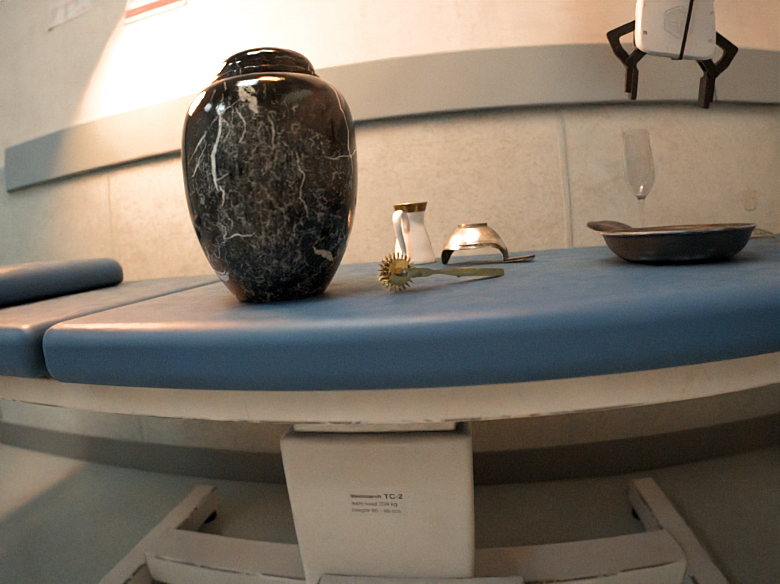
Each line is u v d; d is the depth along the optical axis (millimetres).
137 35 1104
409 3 1003
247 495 1097
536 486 1040
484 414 366
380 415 378
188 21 1080
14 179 1181
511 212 1018
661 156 957
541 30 969
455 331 325
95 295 684
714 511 784
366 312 351
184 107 1078
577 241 1003
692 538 641
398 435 565
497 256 809
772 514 707
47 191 1187
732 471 909
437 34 1002
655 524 719
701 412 991
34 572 691
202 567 682
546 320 317
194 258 1131
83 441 1241
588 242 999
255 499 1077
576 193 994
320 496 578
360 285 533
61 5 1132
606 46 931
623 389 349
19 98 1181
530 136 996
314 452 573
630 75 501
